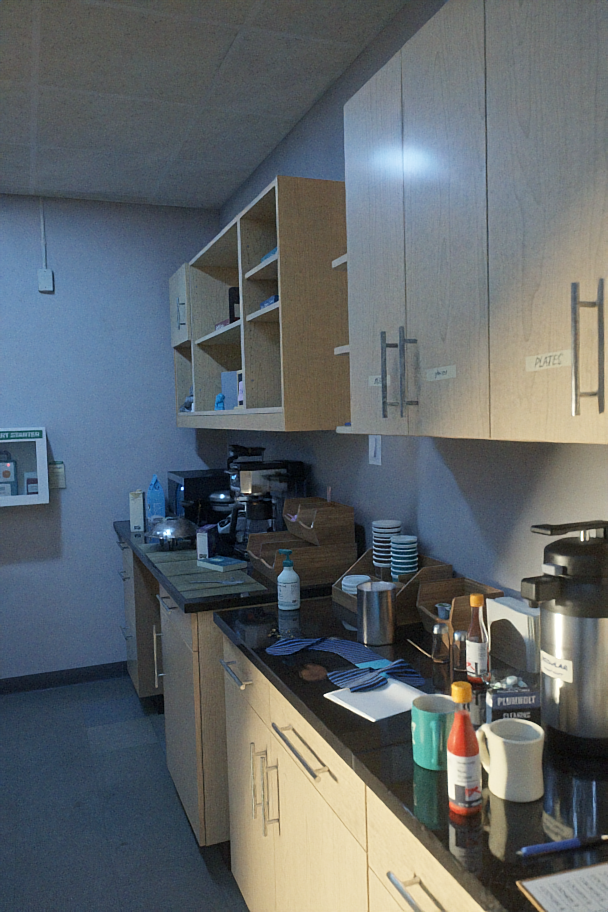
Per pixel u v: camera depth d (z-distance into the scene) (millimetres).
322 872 1476
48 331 3957
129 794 2894
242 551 2957
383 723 1361
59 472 3999
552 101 1117
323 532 2483
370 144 1690
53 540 4015
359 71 2468
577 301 1038
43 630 4018
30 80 2584
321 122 2790
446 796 1098
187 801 2515
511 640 1637
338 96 2635
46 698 3919
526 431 1213
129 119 2947
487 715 1213
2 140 3130
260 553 2596
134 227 4094
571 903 848
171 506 4104
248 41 2358
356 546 2519
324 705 1452
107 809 2787
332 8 2178
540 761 1085
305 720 1528
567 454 1607
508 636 1647
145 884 2333
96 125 2997
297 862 1622
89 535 4083
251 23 2250
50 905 2245
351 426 1865
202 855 2478
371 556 2300
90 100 2763
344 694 1501
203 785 2351
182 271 3683
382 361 1602
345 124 1812
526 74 1170
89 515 4078
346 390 2459
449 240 1401
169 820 2699
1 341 3875
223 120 2982
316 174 2861
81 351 4023
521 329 1212
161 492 4054
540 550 1708
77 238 3988
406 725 1349
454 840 985
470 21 1304
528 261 1187
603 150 1025
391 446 2382
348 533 2513
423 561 2162
